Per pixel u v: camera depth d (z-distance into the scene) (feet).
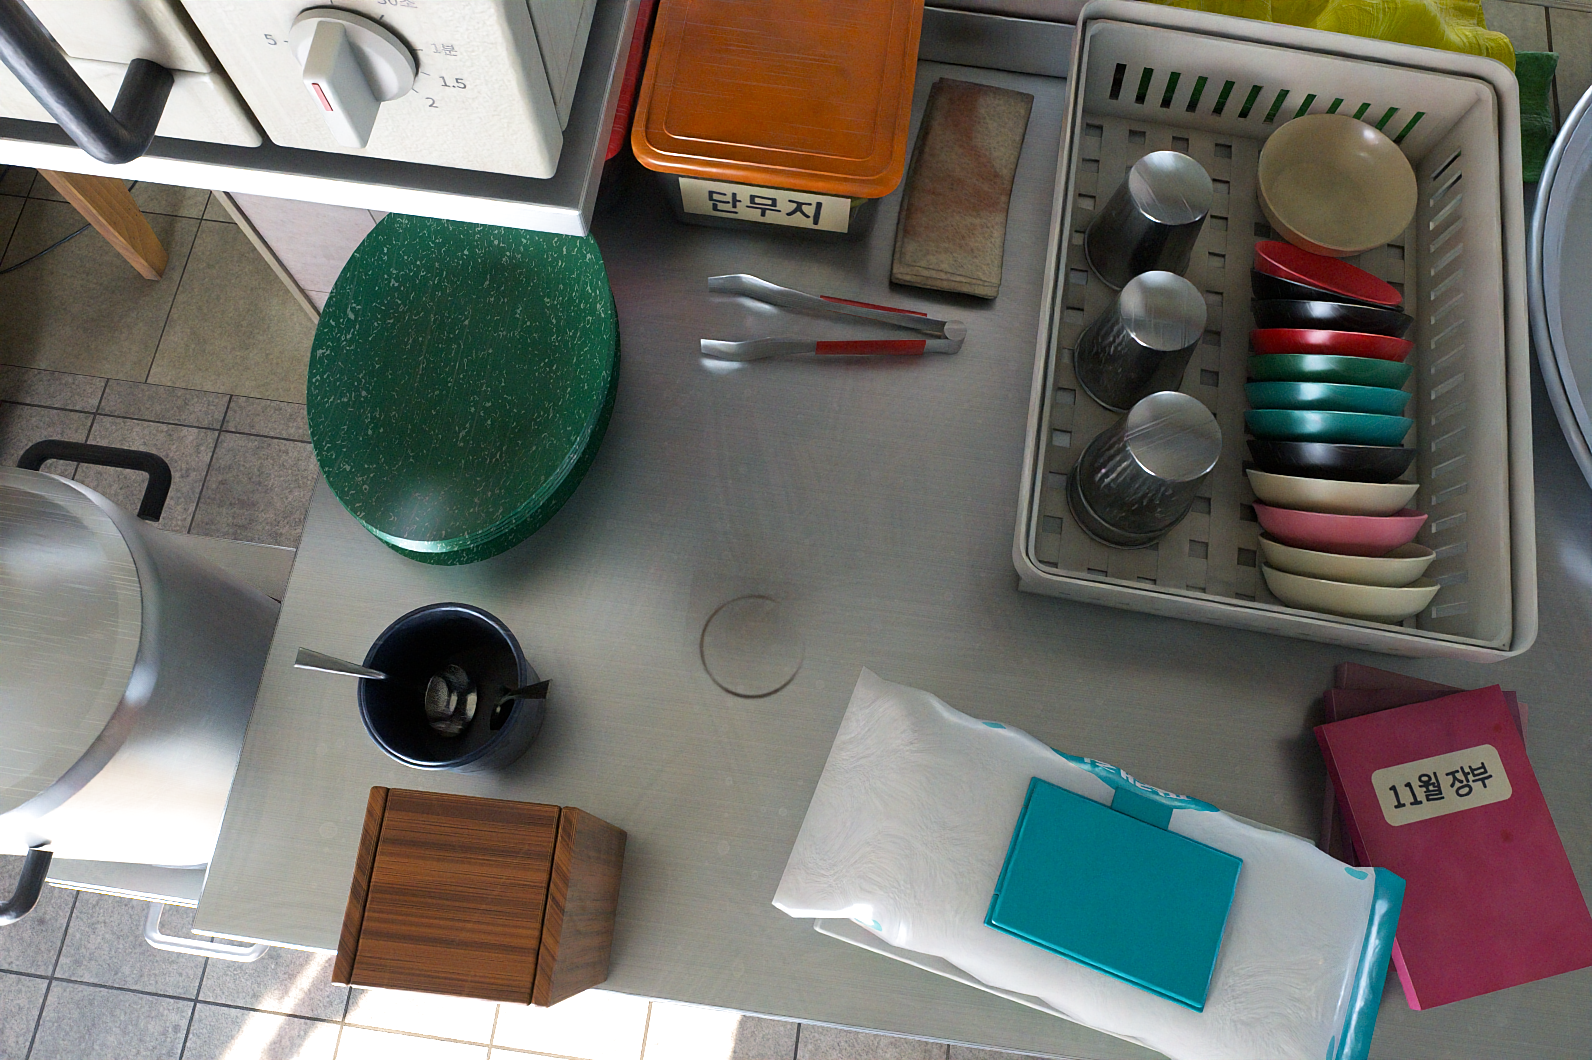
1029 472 2.062
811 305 2.454
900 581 2.300
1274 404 2.224
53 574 1.922
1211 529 2.339
